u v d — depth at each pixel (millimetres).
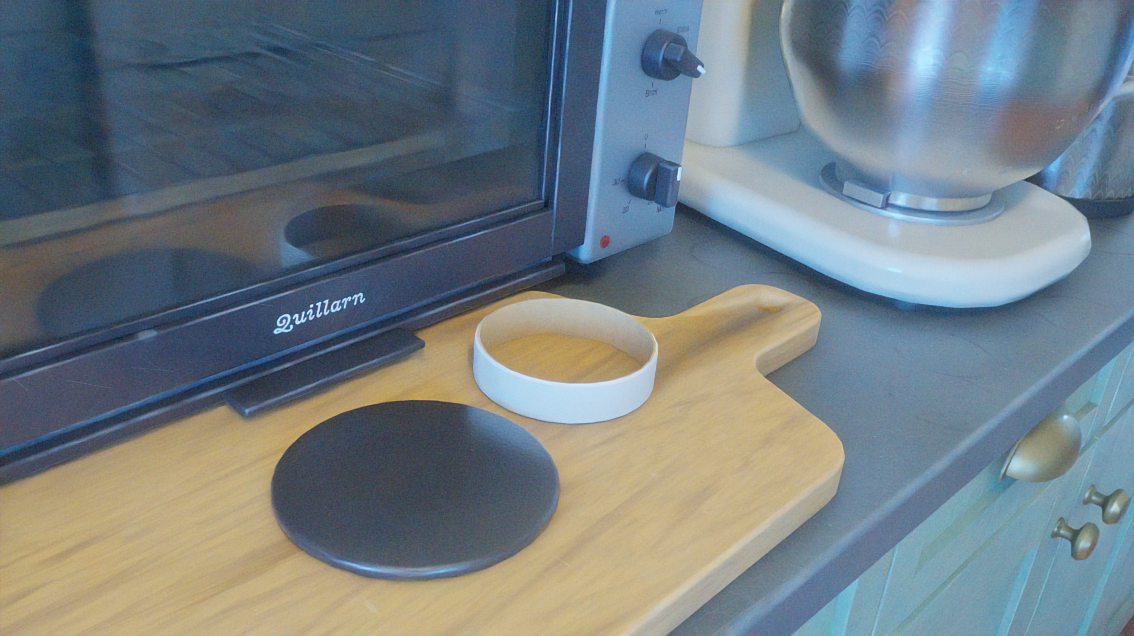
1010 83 534
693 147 714
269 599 320
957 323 581
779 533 387
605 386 418
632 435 419
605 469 397
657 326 507
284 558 338
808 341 529
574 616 325
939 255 573
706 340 498
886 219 618
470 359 463
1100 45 536
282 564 335
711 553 357
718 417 437
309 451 380
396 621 317
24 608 309
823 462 413
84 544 336
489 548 341
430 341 475
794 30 597
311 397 425
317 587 327
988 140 560
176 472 373
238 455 385
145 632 304
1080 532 853
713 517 376
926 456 456
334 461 374
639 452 409
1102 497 914
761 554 381
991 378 526
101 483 364
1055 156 594
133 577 324
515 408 425
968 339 564
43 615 307
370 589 328
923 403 498
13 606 309
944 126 557
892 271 573
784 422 438
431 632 314
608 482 389
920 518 456
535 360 467
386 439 388
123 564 329
